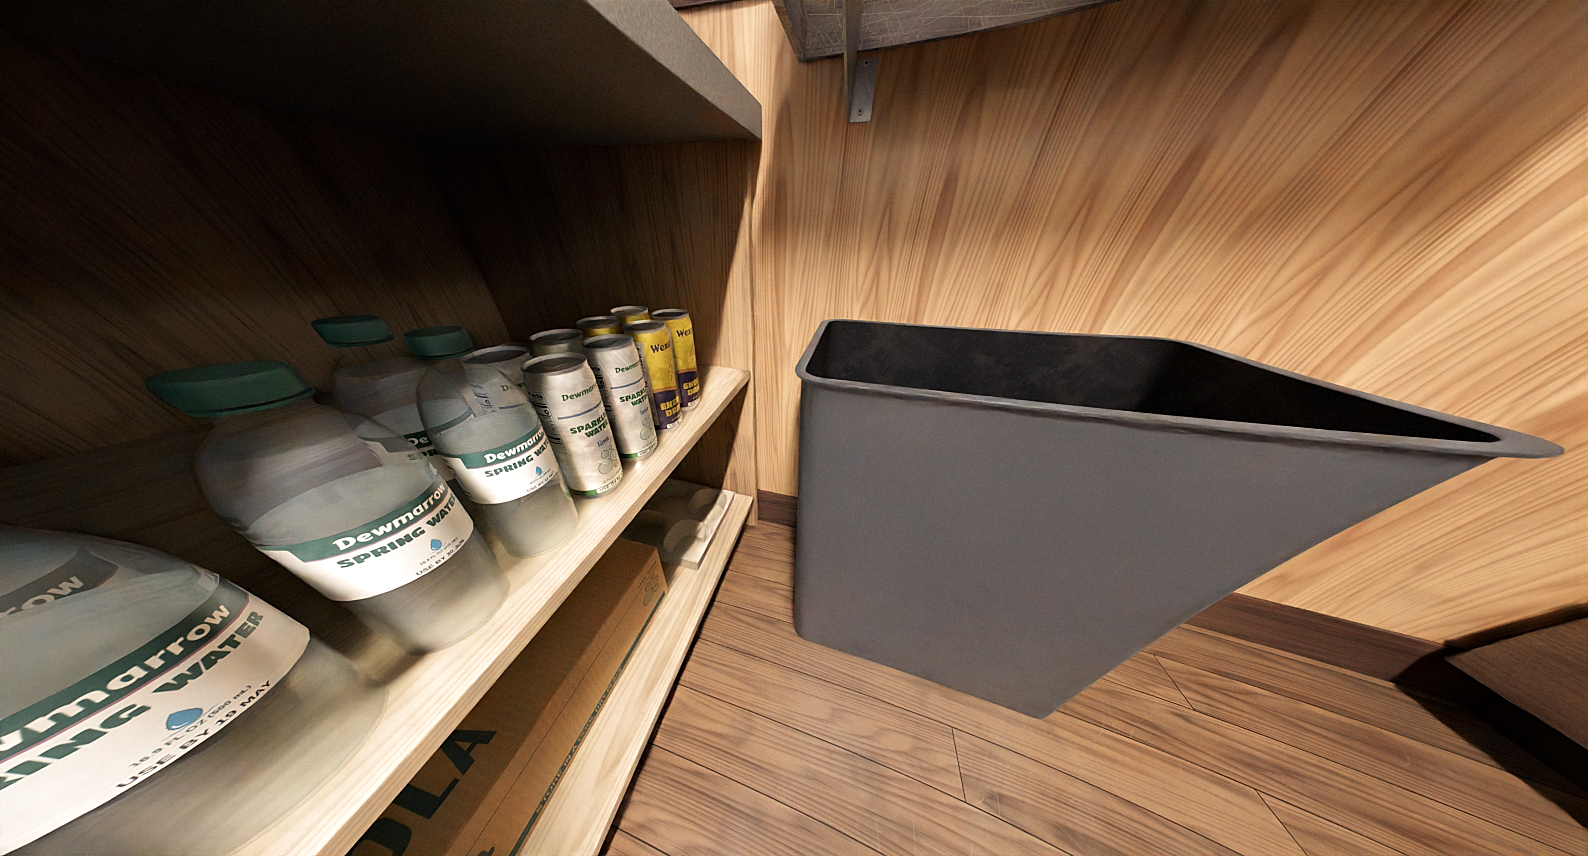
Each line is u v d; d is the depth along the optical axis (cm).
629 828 49.7
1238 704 64.4
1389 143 40.2
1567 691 57.5
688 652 67.9
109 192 44.8
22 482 40.8
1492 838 56.2
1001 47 42.1
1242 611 70.3
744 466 85.0
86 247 44.2
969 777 54.0
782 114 50.4
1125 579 39.7
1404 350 47.4
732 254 59.3
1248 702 64.8
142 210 46.2
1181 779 55.9
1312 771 58.6
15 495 39.2
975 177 48.0
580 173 59.8
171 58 40.1
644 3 25.5
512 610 26.6
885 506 44.0
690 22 48.6
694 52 32.0
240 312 51.5
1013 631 49.8
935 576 48.4
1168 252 47.1
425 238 67.6
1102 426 31.5
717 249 59.6
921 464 39.1
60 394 44.1
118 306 45.6
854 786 52.8
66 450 44.7
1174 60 40.0
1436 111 39.1
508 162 62.5
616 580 53.7
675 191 56.8
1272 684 67.5
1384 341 47.3
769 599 77.3
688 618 62.2
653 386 43.9
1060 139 44.4
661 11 27.3
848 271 58.4
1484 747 64.0
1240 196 43.5
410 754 20.3
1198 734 60.4
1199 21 38.7
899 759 55.3
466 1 22.2
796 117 50.1
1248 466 30.3
